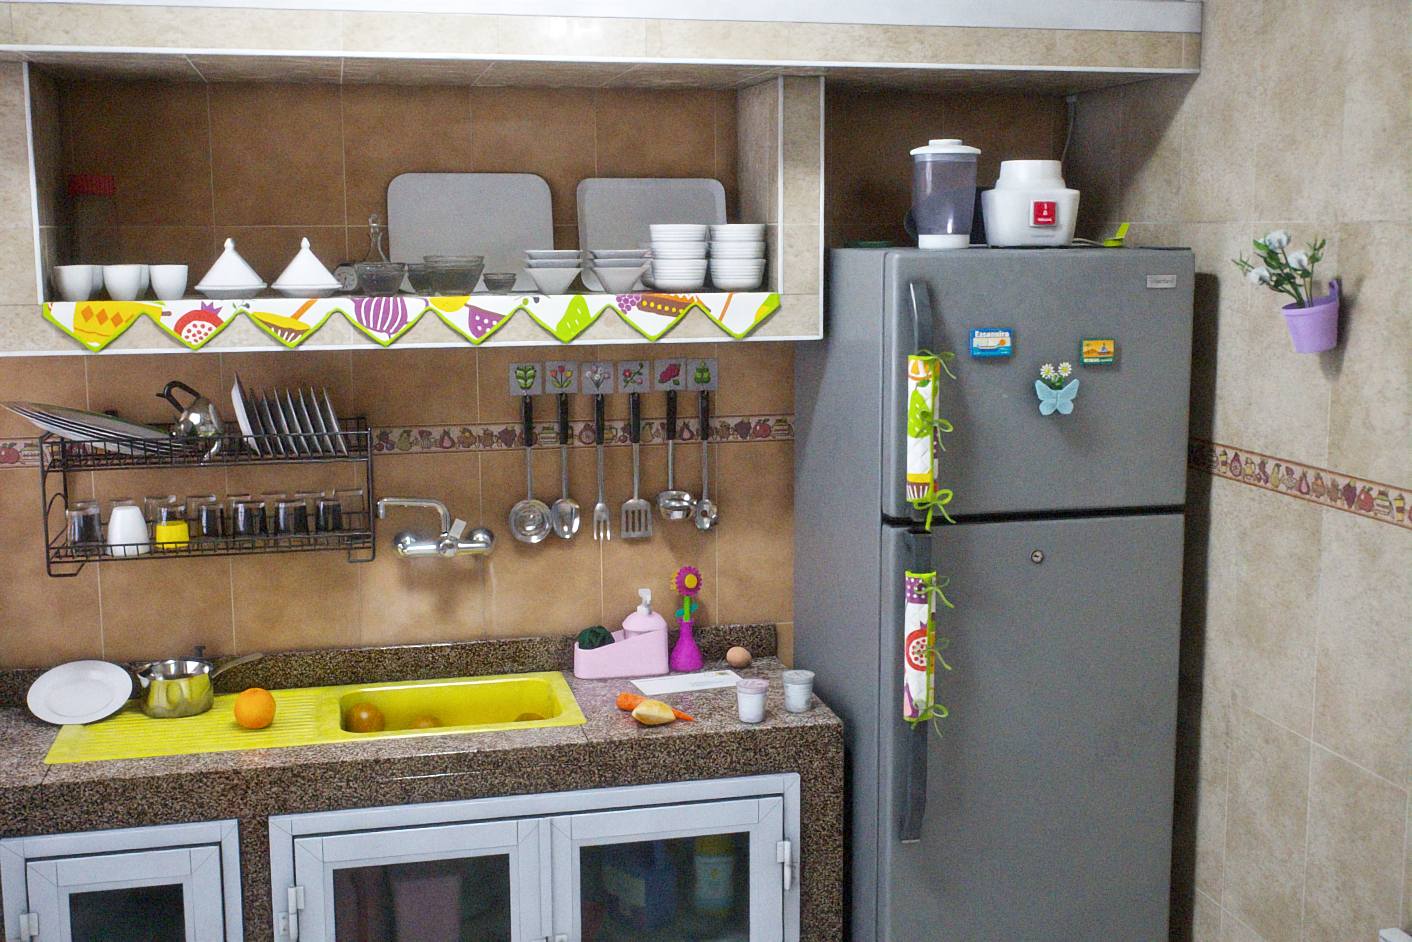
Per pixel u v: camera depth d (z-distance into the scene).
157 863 2.741
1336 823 2.632
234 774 2.775
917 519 2.756
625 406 3.357
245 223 3.132
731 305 3.023
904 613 2.831
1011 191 2.913
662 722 3.002
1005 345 2.794
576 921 2.932
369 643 3.304
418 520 3.291
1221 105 2.889
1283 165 2.708
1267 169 2.755
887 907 2.908
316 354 3.198
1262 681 2.829
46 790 2.707
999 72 2.943
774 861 3.003
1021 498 2.851
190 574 3.202
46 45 2.503
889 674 2.846
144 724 3.028
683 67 2.829
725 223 3.315
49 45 2.504
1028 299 2.801
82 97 3.033
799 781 3.001
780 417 3.437
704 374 3.384
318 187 3.154
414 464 3.273
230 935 2.796
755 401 3.420
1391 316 2.446
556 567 3.372
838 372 3.062
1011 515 2.903
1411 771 2.440
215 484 3.189
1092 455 2.871
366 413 3.203
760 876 3.001
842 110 3.374
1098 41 2.901
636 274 3.025
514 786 2.894
